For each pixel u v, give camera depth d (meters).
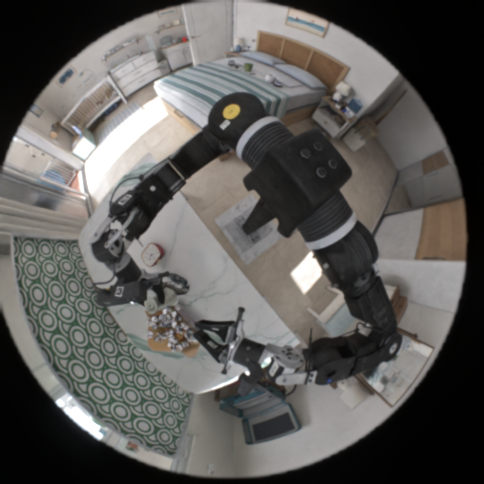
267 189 0.203
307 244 0.203
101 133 1.492
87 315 0.427
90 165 1.458
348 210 0.151
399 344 0.067
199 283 0.597
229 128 0.180
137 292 0.189
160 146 1.437
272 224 0.899
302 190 0.134
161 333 0.502
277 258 1.356
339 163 0.134
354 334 0.159
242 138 0.177
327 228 0.160
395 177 1.324
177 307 0.513
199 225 0.610
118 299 0.182
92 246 0.178
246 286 0.595
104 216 0.619
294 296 1.333
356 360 0.103
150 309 0.297
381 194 1.382
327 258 0.171
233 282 0.596
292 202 0.165
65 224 0.709
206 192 1.396
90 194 1.426
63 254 0.459
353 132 1.140
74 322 0.322
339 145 1.424
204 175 1.406
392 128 0.848
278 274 1.348
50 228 0.509
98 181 1.433
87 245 0.612
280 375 0.141
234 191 1.393
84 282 0.542
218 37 0.638
